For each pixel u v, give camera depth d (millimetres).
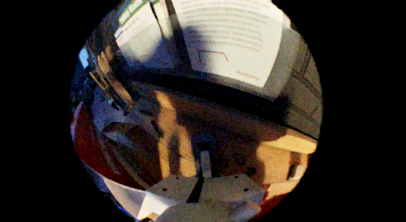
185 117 294
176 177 108
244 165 175
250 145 204
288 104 94
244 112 163
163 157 222
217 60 89
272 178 114
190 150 228
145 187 109
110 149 139
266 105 132
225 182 86
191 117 278
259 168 154
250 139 209
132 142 259
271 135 143
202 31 64
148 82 298
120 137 276
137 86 309
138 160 217
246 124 163
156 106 343
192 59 104
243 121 161
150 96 318
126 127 254
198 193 56
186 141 246
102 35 125
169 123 289
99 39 156
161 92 238
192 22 58
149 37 89
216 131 250
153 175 187
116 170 72
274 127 128
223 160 197
